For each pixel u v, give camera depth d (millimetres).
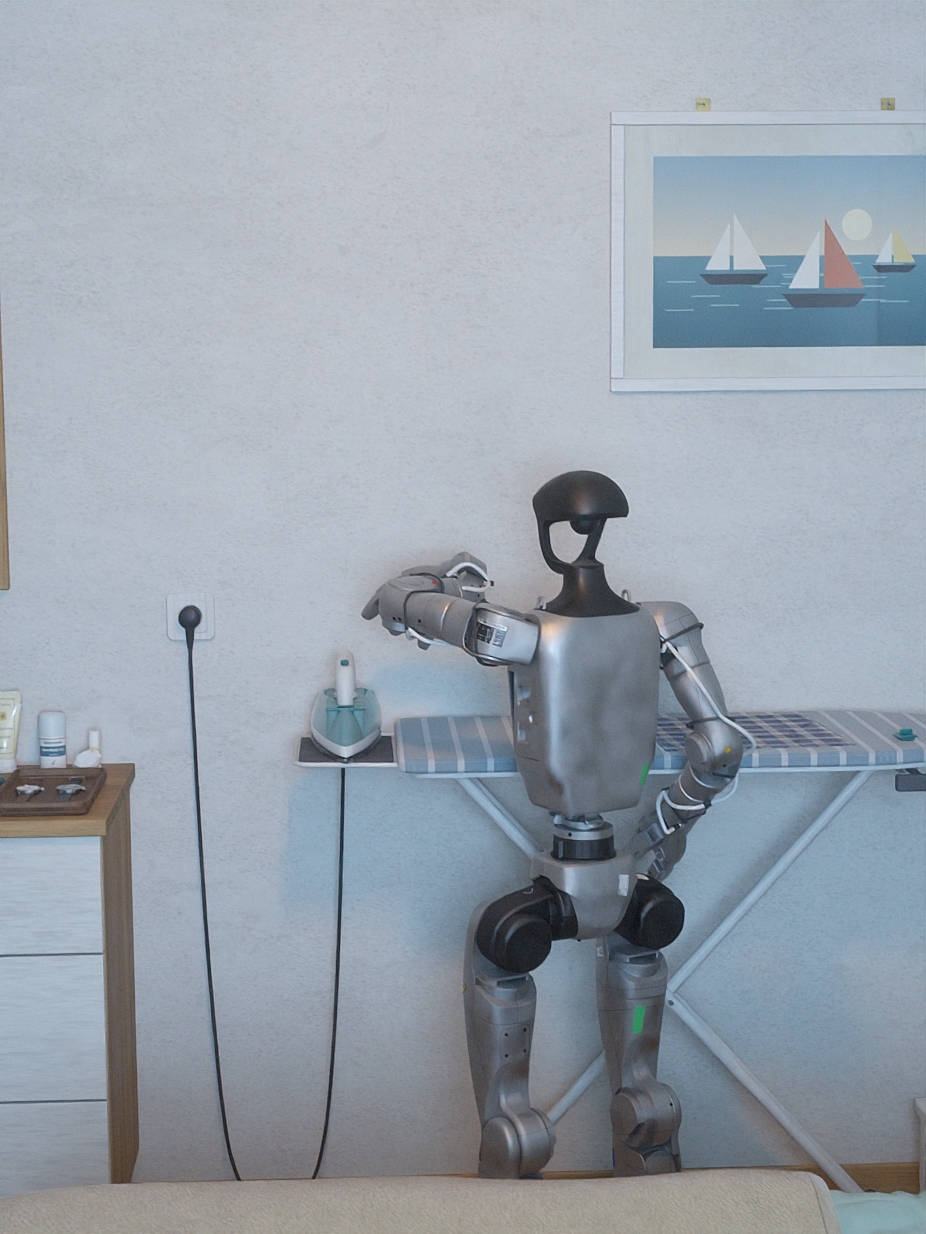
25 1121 3336
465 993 3177
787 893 3799
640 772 3134
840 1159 3865
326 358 3645
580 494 3049
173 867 3740
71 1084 3332
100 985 3315
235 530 3673
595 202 3635
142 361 3630
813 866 3796
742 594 3730
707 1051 3828
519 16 3591
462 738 3477
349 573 3692
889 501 3722
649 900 3199
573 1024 3810
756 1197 2181
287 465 3664
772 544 3721
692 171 3628
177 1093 3790
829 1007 3829
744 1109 3845
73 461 3645
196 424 3648
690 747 3157
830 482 3713
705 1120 3843
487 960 3161
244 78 3581
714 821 3777
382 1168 3825
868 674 3758
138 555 3670
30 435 3636
